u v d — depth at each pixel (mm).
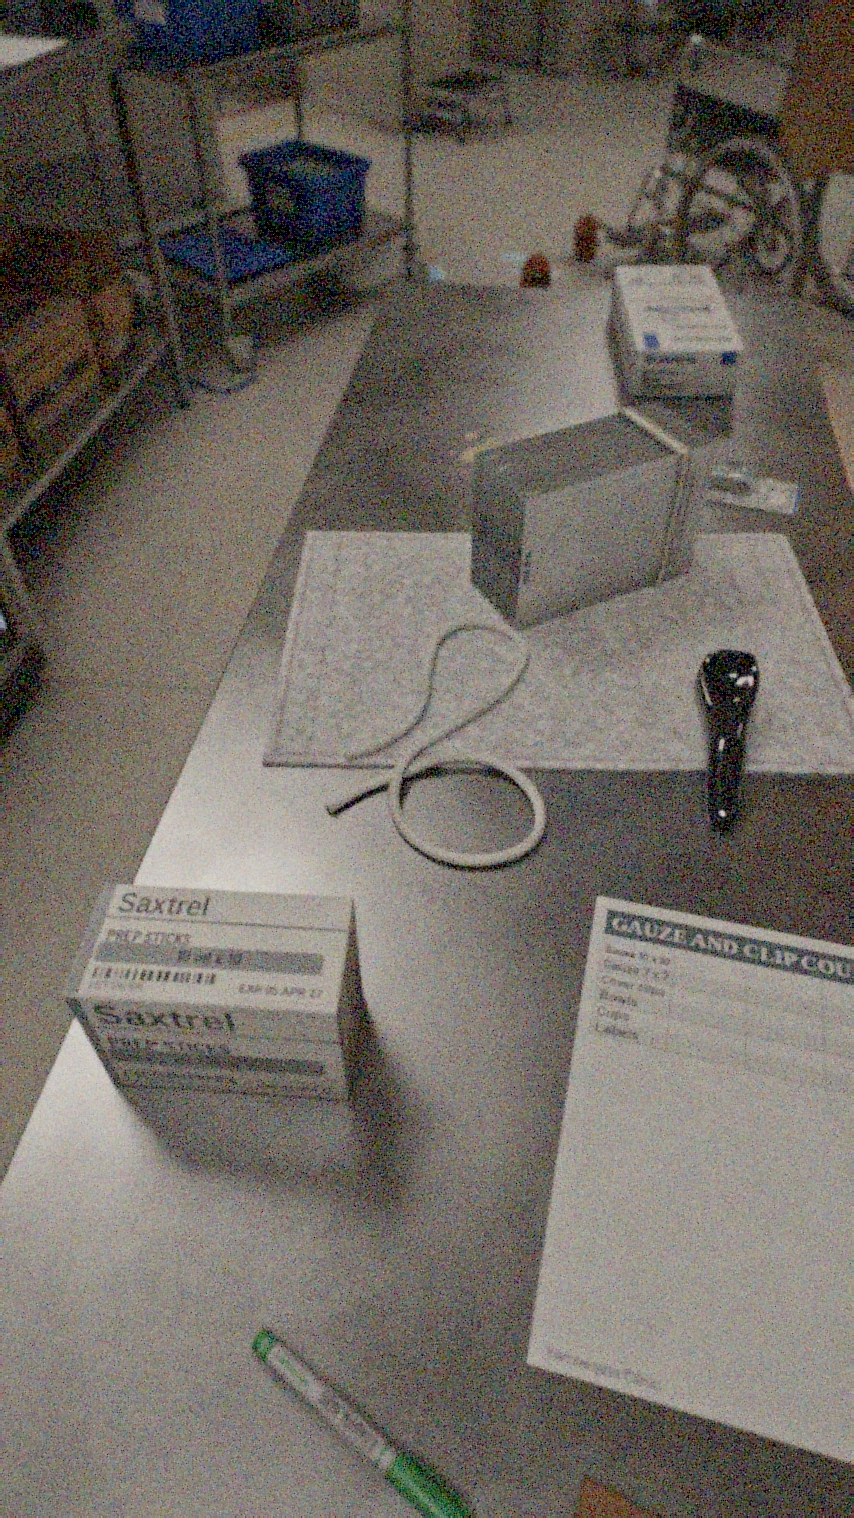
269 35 2930
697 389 1201
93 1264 527
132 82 3817
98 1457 470
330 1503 457
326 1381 489
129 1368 494
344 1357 496
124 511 2616
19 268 2523
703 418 1173
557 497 801
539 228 4080
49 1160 566
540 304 1412
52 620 2293
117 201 3991
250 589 2373
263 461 2794
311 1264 526
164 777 1942
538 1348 497
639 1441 472
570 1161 561
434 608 915
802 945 660
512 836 729
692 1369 491
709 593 927
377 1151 567
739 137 2902
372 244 3352
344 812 746
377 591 934
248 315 3497
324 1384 480
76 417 2513
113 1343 502
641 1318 506
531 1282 519
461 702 825
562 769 774
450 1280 520
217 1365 495
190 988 518
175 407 3022
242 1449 471
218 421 2959
